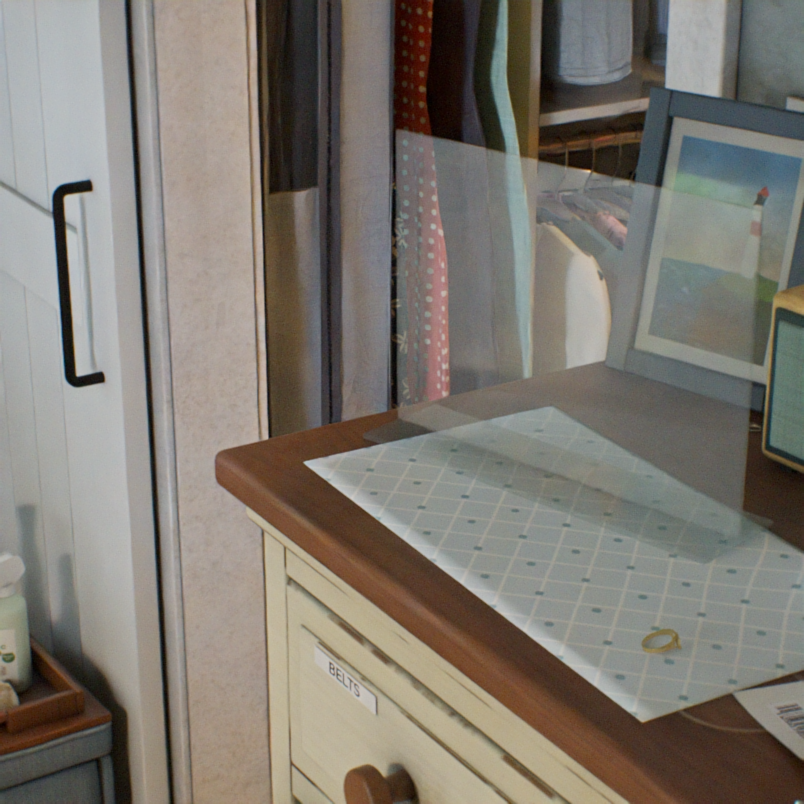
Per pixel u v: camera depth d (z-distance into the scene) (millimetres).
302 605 1219
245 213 2448
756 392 1284
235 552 2610
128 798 2770
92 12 2305
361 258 2652
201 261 2436
